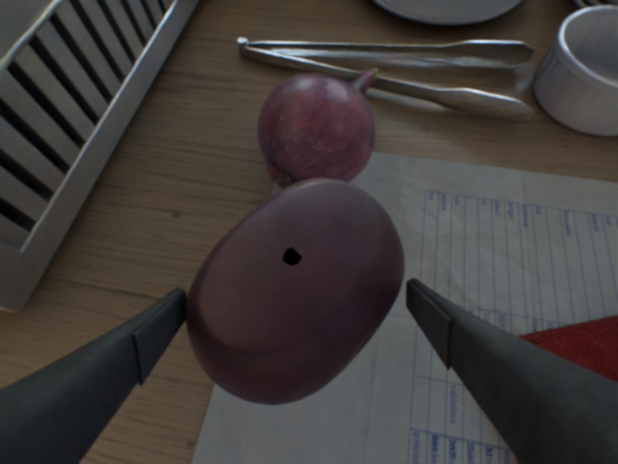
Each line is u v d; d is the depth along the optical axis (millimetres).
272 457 176
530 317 202
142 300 216
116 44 243
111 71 242
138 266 227
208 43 326
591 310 203
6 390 66
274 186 250
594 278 211
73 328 210
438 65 301
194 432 183
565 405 58
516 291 209
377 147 263
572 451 53
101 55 231
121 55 249
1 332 210
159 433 183
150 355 100
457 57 296
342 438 179
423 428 179
